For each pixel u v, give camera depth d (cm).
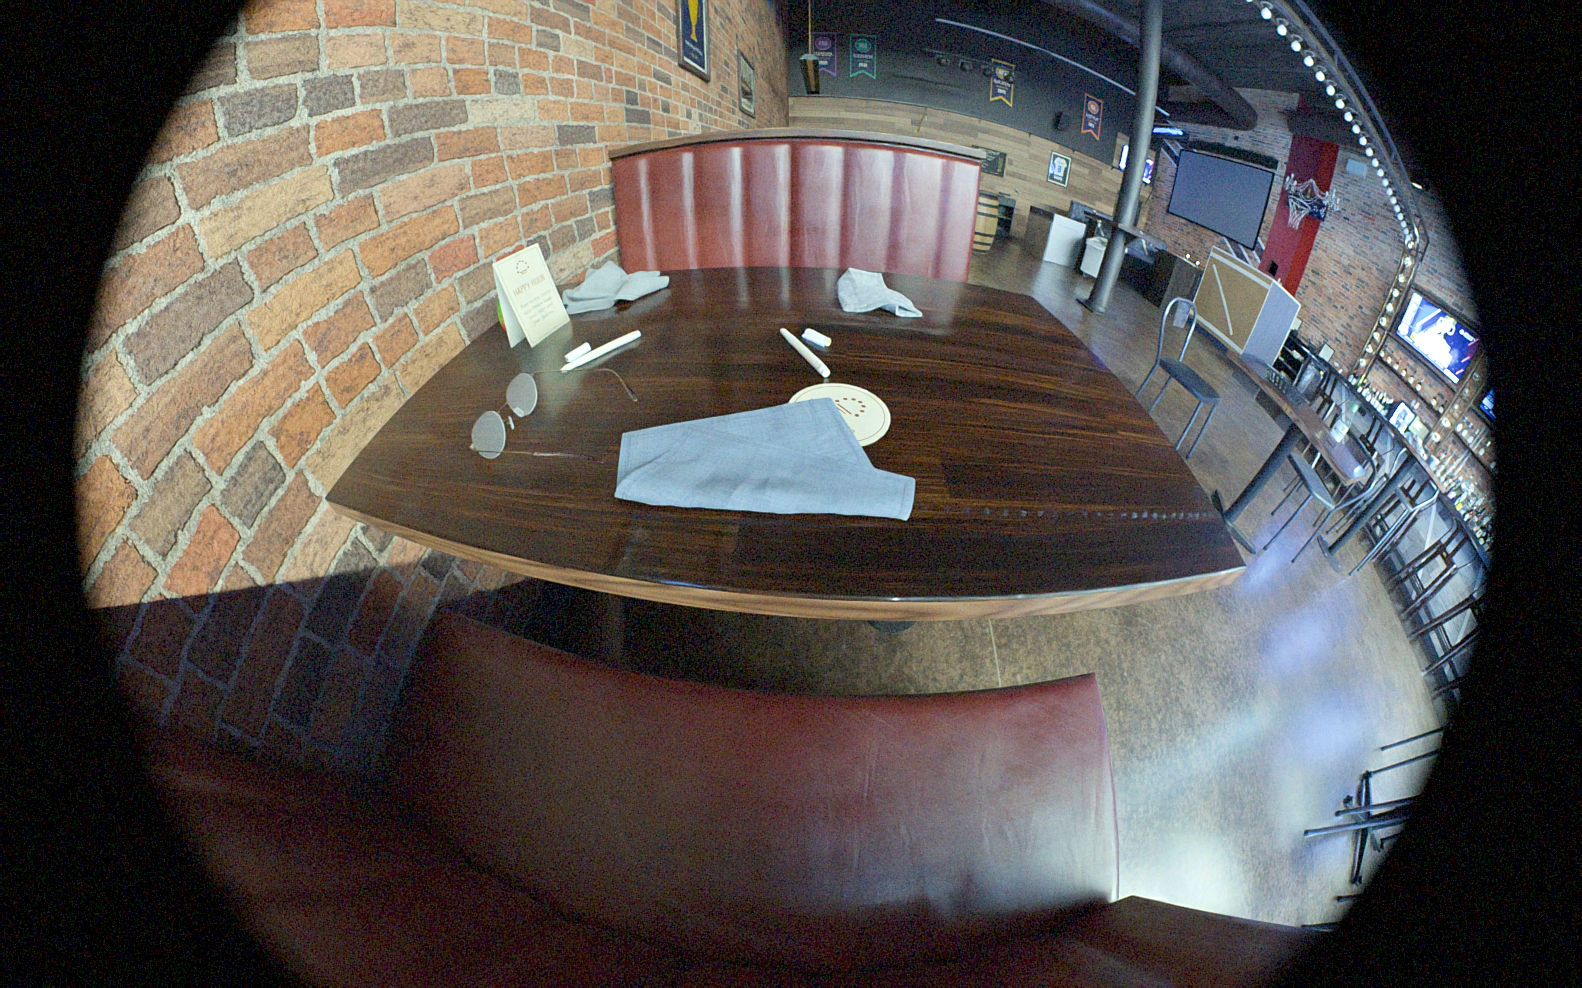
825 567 24.1
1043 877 21.9
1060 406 37.7
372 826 13.1
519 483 29.5
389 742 30.5
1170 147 353.4
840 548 25.2
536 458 31.9
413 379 44.4
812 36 422.5
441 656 42.3
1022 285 340.4
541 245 72.1
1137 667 75.0
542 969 8.6
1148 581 21.0
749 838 30.8
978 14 318.9
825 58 457.8
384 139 21.3
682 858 28.3
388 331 36.9
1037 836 26.5
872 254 102.3
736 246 104.4
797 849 29.9
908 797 33.9
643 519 26.9
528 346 51.1
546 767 34.5
